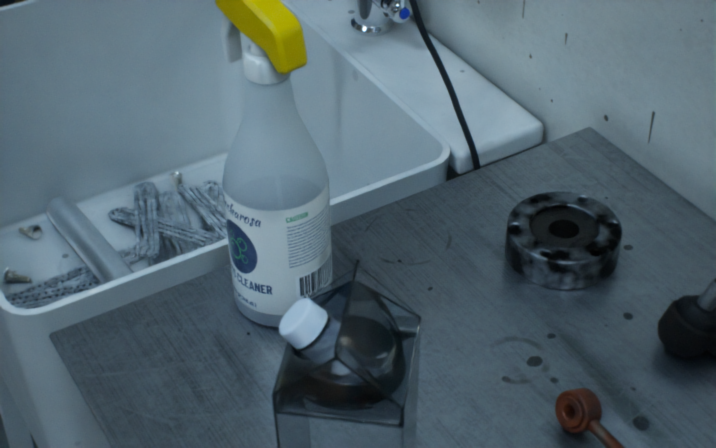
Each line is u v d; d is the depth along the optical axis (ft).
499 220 3.730
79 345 3.347
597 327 3.364
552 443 3.050
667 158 3.847
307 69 5.054
